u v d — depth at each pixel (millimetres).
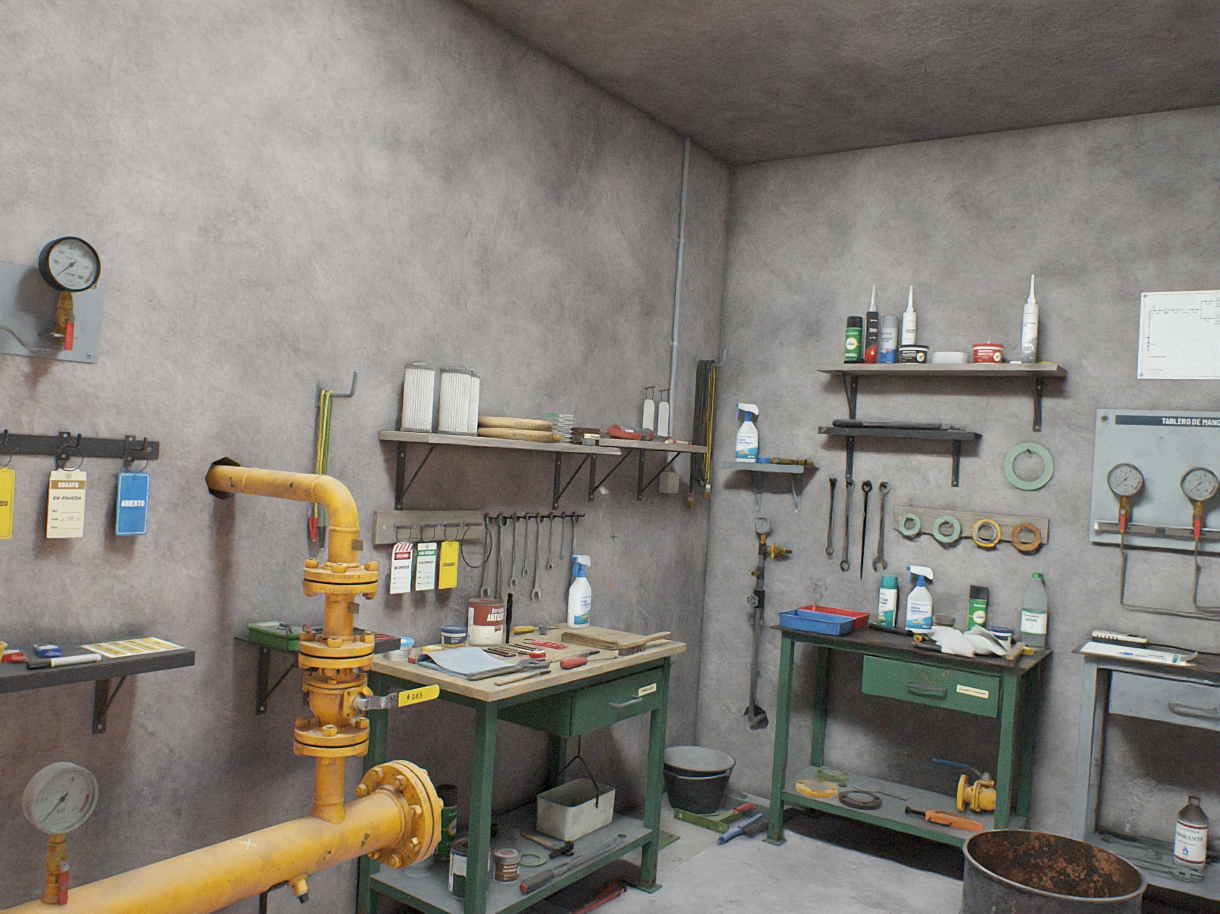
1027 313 3294
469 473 2914
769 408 4030
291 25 2314
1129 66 2886
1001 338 3499
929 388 3645
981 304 3545
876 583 3731
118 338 2004
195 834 2201
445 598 2853
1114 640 3160
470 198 2860
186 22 2089
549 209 3169
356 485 2555
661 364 3788
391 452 2652
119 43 1968
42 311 1870
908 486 3676
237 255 2228
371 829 1997
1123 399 3254
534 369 3145
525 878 2626
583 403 3375
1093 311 3321
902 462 3693
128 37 1983
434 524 2694
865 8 2656
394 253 2626
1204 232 3129
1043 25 2670
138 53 2004
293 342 2369
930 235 3666
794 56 3008
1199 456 3086
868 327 3679
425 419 2594
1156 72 2911
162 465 2100
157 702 2112
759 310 4077
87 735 1983
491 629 2839
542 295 3161
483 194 2906
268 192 2288
